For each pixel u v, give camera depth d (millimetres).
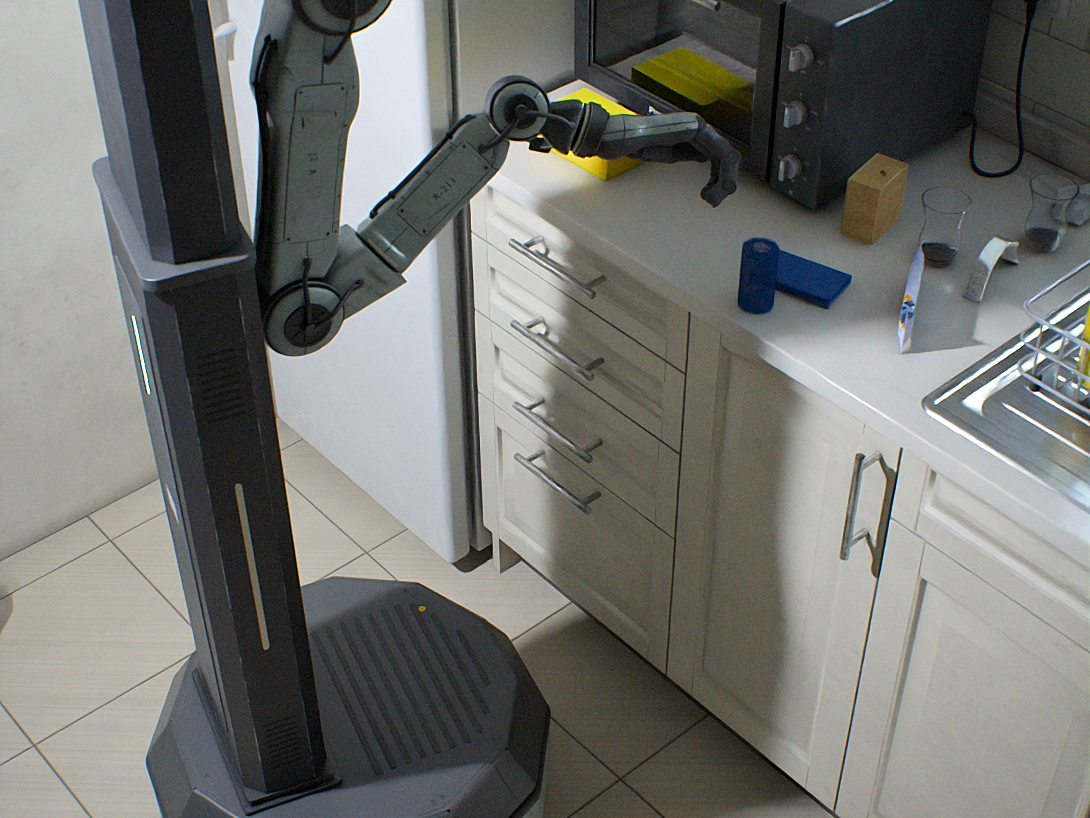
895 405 1863
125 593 2877
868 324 1978
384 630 2462
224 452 1823
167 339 1713
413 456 2781
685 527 2343
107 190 1777
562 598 2865
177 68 1537
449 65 2285
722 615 2373
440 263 2459
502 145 1866
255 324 1755
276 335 1851
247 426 1814
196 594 2044
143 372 1890
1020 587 1858
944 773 2126
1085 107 2201
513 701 2360
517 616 2834
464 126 1860
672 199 2188
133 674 2735
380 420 2819
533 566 2909
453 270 2488
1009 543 1842
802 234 2125
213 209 1647
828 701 2258
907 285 1949
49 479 2922
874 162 2104
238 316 1720
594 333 2304
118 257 1823
